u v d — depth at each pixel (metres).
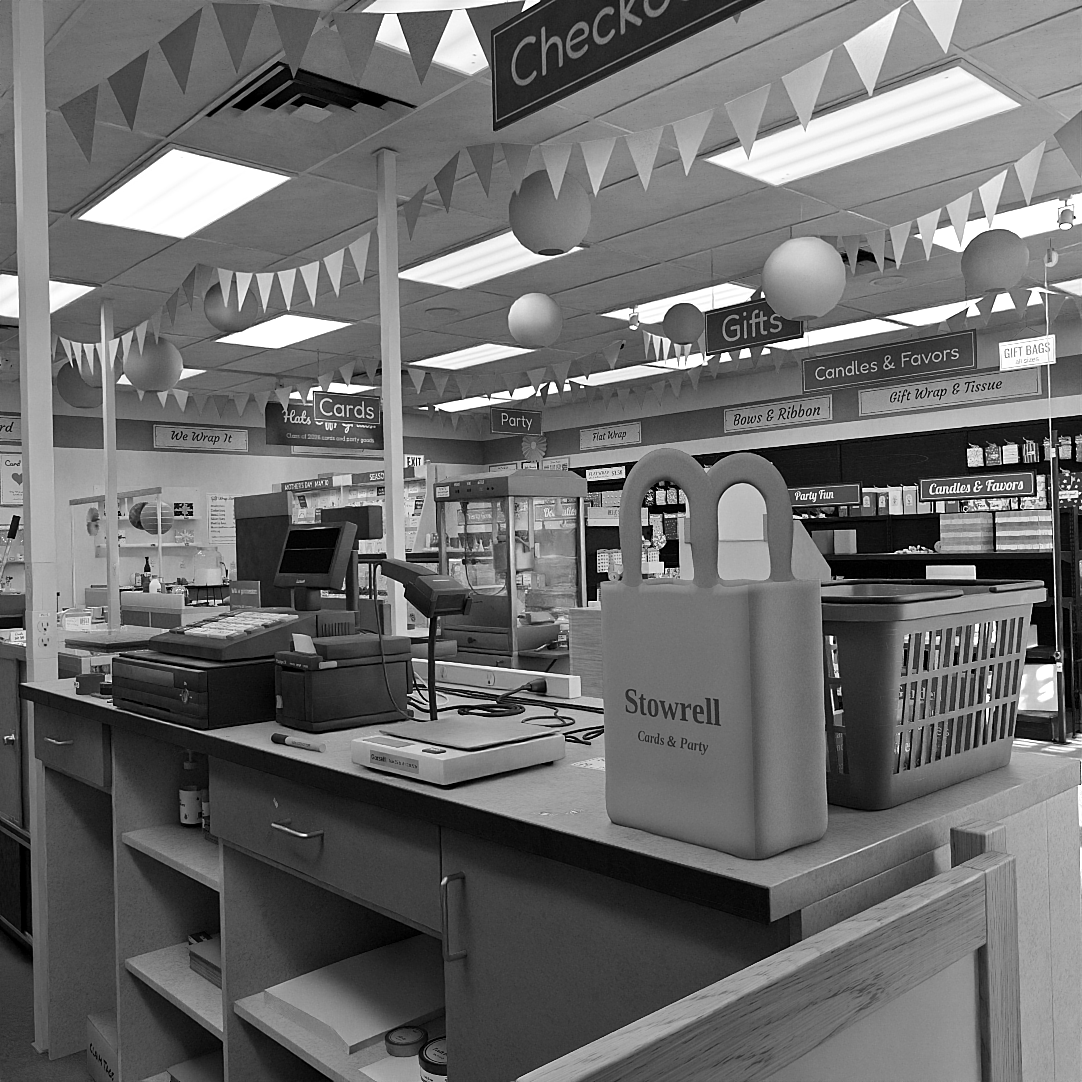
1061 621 5.977
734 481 1.135
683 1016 0.705
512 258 6.037
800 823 1.016
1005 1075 1.011
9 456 9.884
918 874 1.077
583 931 1.115
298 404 10.570
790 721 1.012
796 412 10.168
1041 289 7.155
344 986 1.798
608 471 11.951
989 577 6.686
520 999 1.193
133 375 7.199
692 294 7.035
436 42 2.750
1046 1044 1.278
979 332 8.732
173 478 10.961
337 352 8.869
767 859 0.980
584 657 3.864
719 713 1.001
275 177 4.630
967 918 0.966
